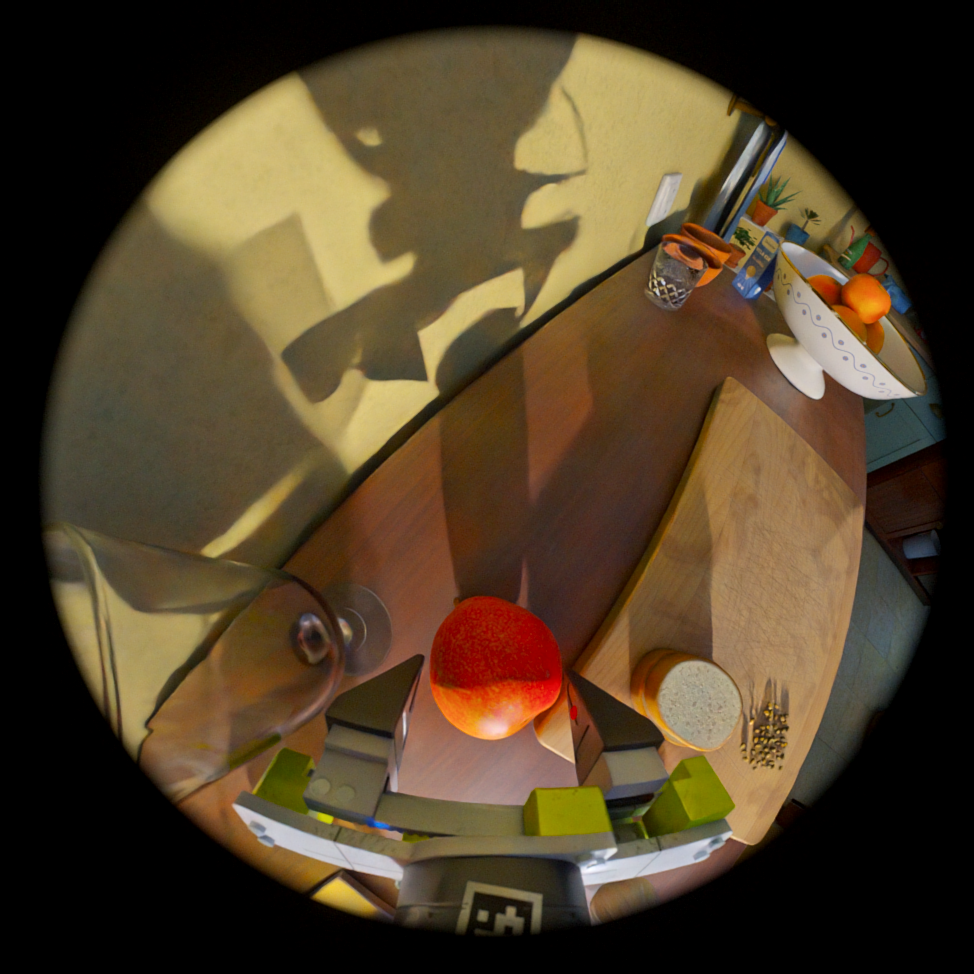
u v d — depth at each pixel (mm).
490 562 204
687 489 207
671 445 243
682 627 170
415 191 104
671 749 139
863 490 238
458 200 125
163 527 103
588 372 268
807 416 273
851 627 904
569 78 90
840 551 189
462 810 61
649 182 246
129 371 61
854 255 556
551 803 58
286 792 56
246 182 55
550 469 230
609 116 131
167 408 81
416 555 204
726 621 171
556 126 117
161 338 65
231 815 113
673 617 173
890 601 936
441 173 105
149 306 56
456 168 107
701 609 174
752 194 328
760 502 205
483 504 219
